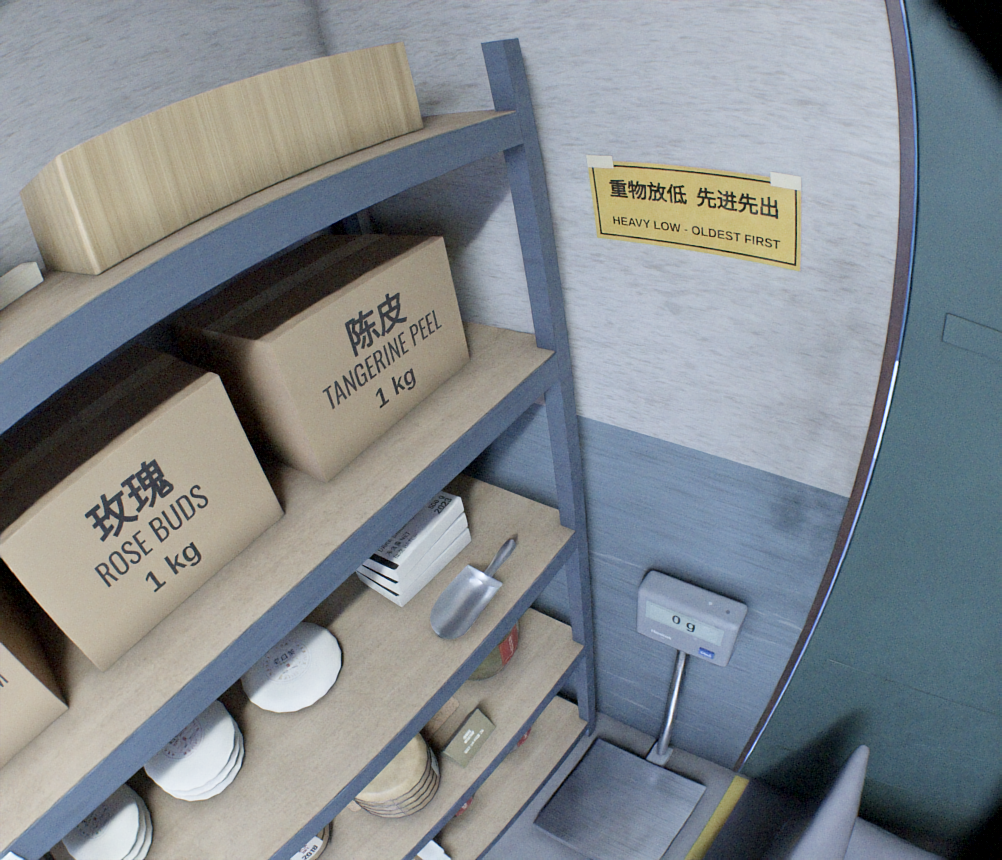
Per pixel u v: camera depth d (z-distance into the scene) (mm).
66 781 424
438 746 1204
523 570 1057
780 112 532
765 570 969
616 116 677
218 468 612
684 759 1533
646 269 800
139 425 536
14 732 445
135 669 541
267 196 487
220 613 592
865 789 1082
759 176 604
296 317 655
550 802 1458
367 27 803
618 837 1321
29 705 460
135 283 394
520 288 975
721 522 981
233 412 609
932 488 646
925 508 669
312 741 846
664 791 1400
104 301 377
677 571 1131
